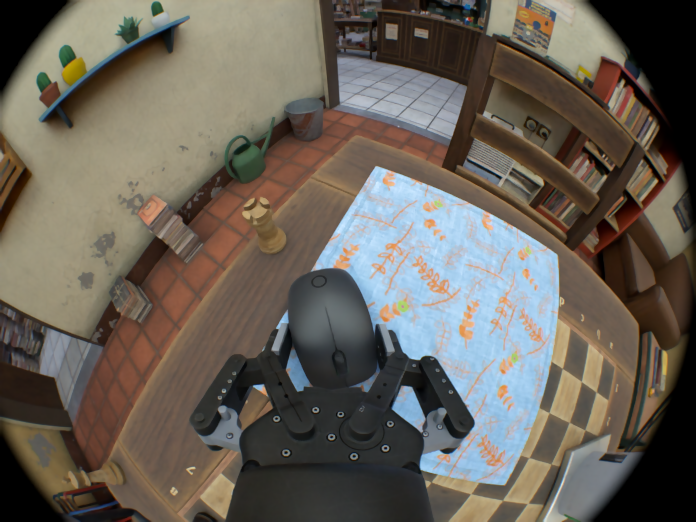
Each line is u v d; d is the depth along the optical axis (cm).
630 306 40.3
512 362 15.2
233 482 12.4
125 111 56.0
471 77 24.7
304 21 95.4
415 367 12.3
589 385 11.2
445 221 22.5
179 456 13.3
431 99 183.0
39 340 84.2
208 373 17.4
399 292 19.5
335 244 22.2
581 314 15.4
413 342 17.5
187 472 12.5
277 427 8.2
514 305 17.6
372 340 15.7
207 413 8.3
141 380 82.2
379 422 7.8
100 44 23.3
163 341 92.2
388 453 6.8
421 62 224.7
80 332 72.0
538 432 11.2
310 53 121.5
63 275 57.1
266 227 19.5
